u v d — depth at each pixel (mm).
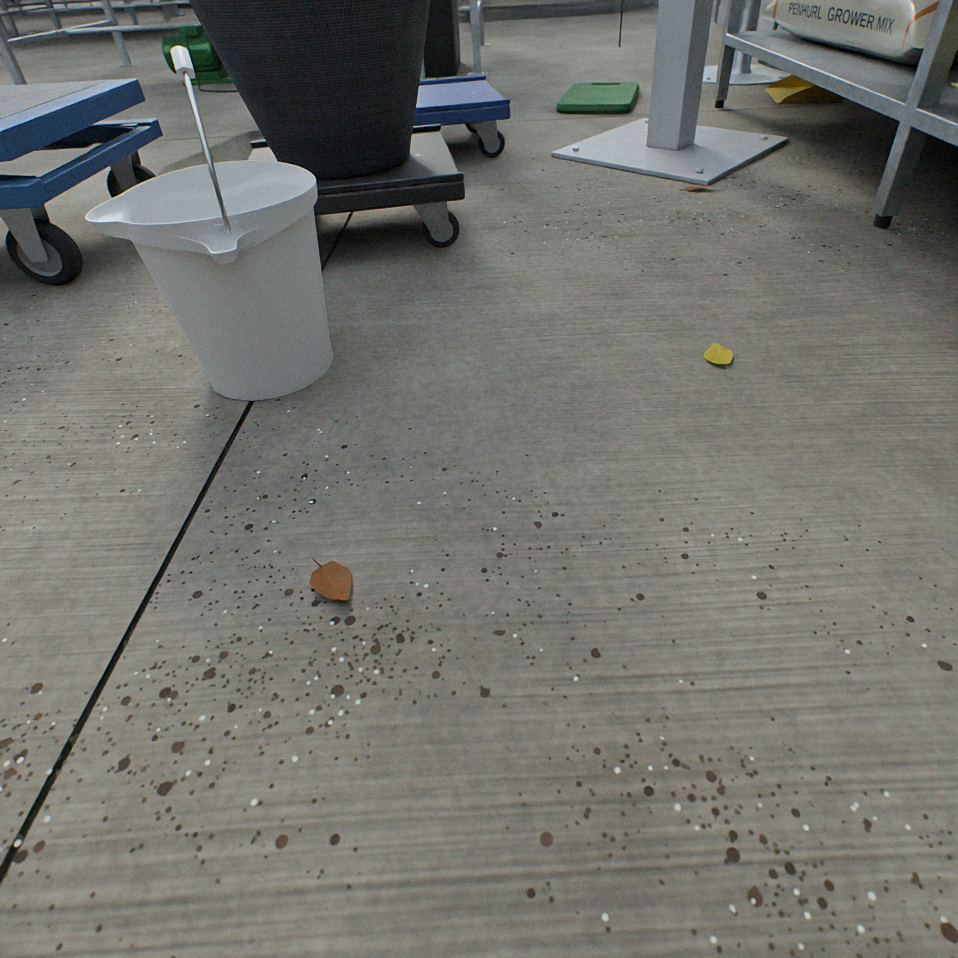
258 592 600
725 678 510
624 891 400
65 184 1125
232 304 757
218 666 540
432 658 536
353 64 1026
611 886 402
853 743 465
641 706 495
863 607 557
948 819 423
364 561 625
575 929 386
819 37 1674
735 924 384
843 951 372
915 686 498
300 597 594
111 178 1438
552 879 407
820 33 1661
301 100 1054
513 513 668
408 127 1201
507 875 409
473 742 478
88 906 406
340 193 1118
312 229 802
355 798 451
